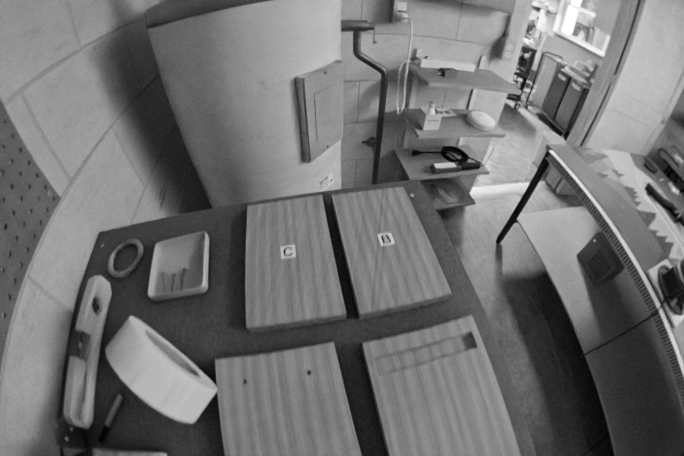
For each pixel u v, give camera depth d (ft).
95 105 1.251
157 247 1.228
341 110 2.093
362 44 2.915
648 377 2.354
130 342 0.596
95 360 0.838
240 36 1.216
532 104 9.944
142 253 1.226
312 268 1.157
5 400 0.356
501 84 2.949
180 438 0.732
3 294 0.492
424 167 3.922
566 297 3.445
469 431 0.743
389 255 1.204
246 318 1.007
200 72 1.337
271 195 2.216
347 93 3.437
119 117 1.571
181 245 1.279
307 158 2.072
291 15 1.252
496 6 2.312
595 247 3.479
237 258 1.252
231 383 0.845
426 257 1.199
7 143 0.520
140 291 1.109
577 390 3.116
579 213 4.619
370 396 0.893
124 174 1.685
